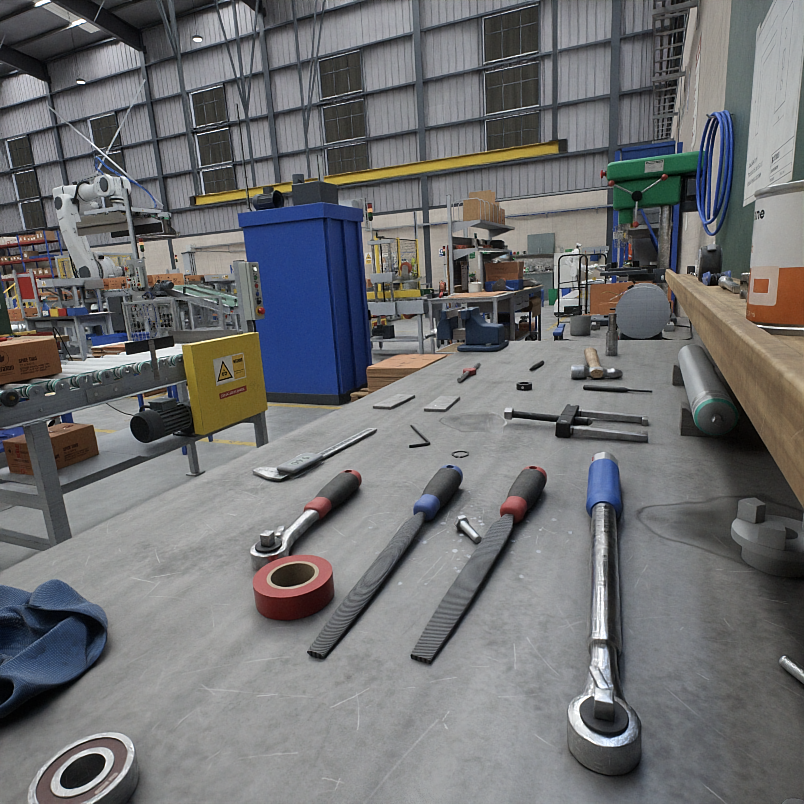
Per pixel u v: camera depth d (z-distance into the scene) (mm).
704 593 404
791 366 167
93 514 2837
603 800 254
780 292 330
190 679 349
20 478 2159
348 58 18755
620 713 276
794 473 146
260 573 433
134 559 509
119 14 21010
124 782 266
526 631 374
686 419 754
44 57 24156
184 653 374
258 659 363
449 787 265
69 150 25055
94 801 254
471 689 326
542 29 16168
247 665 358
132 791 272
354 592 419
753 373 208
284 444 837
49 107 24578
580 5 15629
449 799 259
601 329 2653
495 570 452
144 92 22560
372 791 265
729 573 427
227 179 21897
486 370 1339
